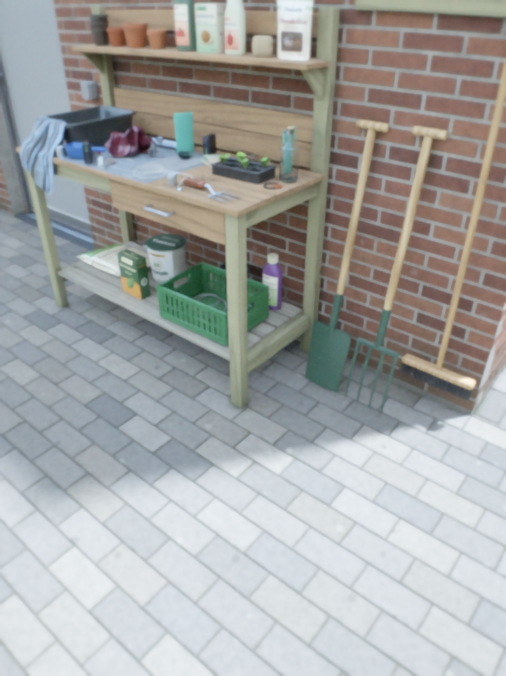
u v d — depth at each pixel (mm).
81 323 2790
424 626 1454
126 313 2874
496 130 1580
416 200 1862
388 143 1907
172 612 1493
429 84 1715
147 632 1443
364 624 1463
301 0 1752
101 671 1352
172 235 2703
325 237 2278
